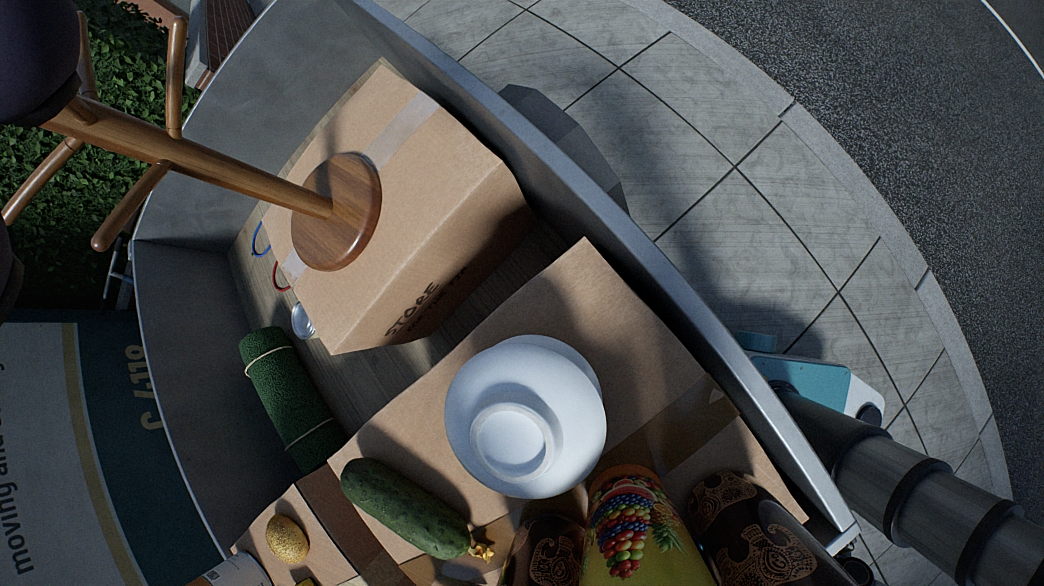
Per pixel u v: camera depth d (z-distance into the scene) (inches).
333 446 20.79
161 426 33.64
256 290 28.16
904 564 20.40
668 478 7.76
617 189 23.27
